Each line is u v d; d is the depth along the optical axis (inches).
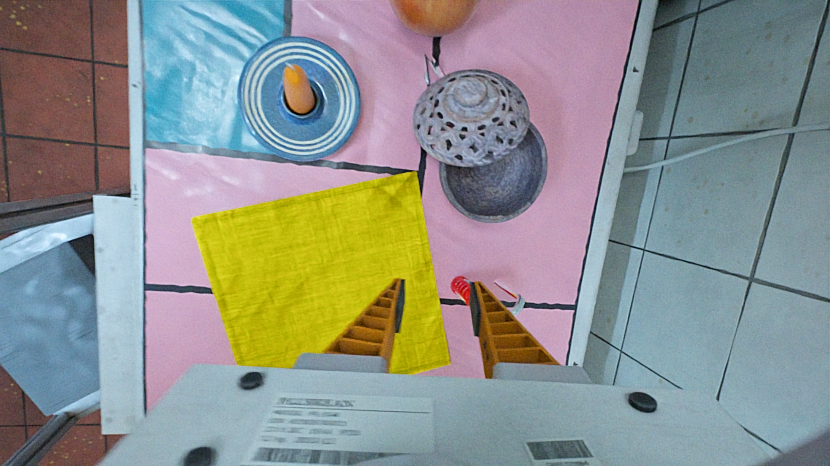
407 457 2.63
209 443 3.52
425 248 16.67
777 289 16.18
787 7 16.50
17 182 41.97
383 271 16.55
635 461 3.38
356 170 15.57
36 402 37.39
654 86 22.88
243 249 15.37
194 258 15.16
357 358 5.12
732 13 18.74
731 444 3.57
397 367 17.56
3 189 41.88
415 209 16.26
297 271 15.91
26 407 46.72
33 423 47.22
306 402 3.99
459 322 17.71
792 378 15.48
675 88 21.51
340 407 3.93
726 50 18.90
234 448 3.47
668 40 22.15
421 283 16.96
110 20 40.55
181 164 14.42
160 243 14.84
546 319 18.48
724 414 3.91
